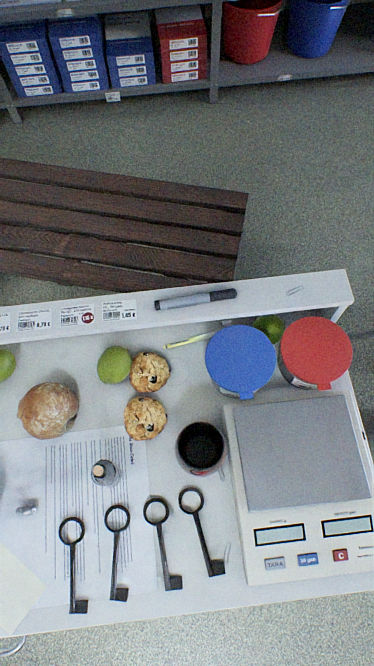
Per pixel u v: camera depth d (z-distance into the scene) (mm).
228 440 687
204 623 1309
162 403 765
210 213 1406
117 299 718
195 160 2028
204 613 1319
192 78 2059
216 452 717
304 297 711
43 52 1865
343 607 1317
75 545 673
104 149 2068
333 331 727
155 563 666
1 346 815
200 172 1999
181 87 2072
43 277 1328
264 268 1790
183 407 761
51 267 1339
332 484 649
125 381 782
